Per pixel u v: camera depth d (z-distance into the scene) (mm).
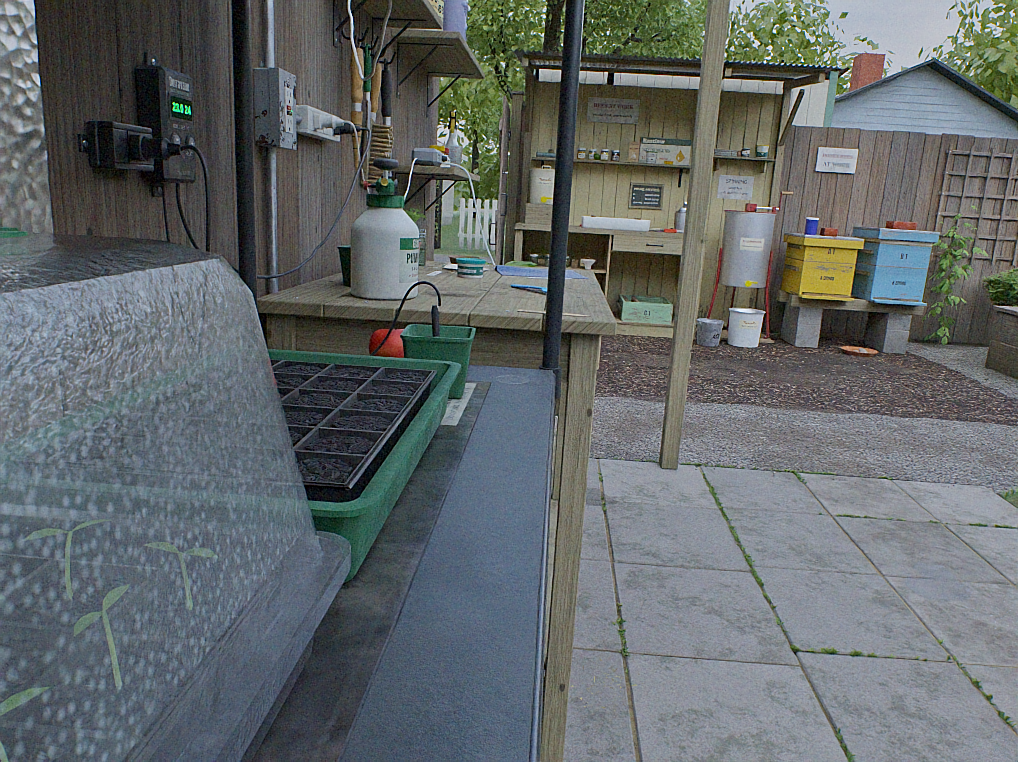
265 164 1220
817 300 5965
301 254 1423
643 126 6294
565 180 1004
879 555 2333
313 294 1259
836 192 6366
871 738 1496
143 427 540
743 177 6339
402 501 567
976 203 6309
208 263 817
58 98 708
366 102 1671
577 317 1166
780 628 1889
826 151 6275
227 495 418
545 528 551
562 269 1036
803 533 2469
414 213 1872
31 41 663
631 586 2062
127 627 306
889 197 6347
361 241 1213
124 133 770
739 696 1610
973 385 4967
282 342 1202
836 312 6614
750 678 1675
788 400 4267
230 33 1058
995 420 4075
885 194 6343
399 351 981
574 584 1273
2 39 626
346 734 318
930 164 6259
